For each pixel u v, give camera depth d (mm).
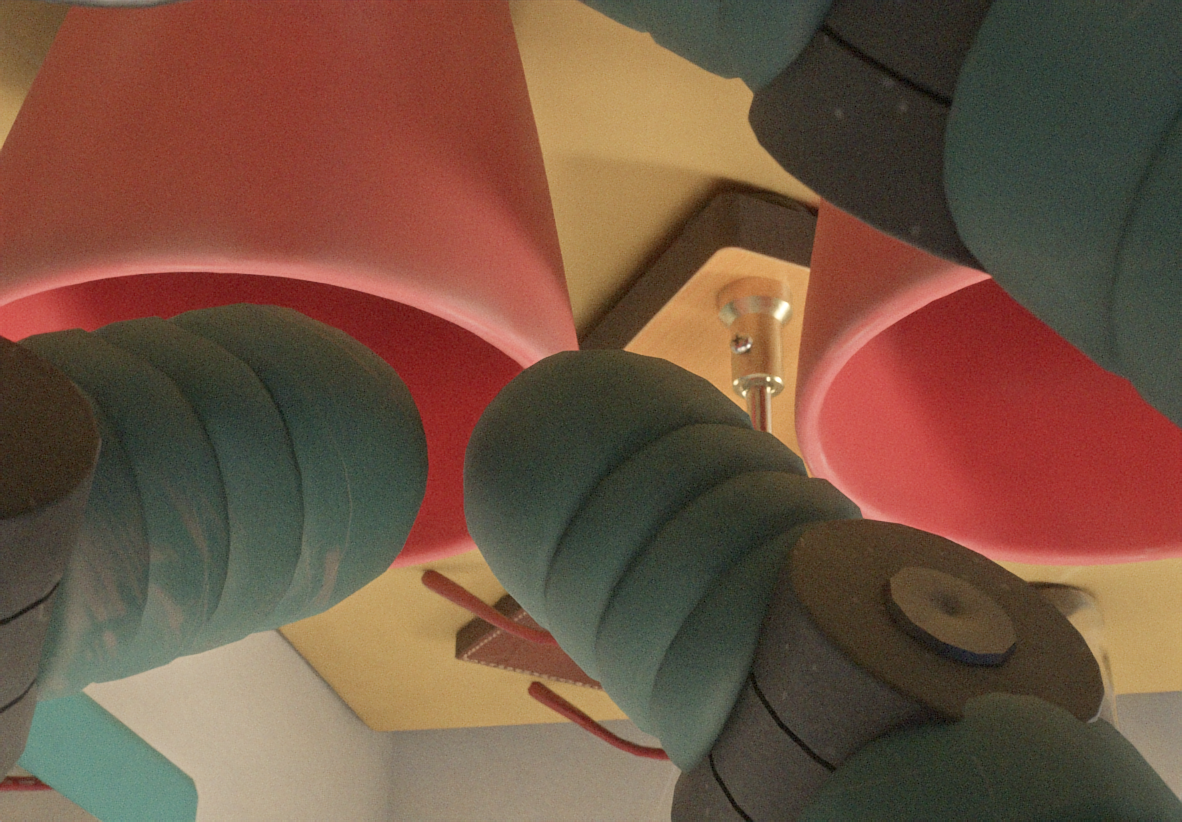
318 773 661
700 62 71
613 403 95
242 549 81
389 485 88
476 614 559
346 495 85
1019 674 83
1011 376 340
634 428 93
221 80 271
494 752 741
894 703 79
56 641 76
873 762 78
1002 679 82
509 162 291
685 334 409
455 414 337
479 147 284
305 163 262
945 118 62
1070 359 342
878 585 86
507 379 326
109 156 265
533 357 271
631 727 734
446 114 282
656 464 92
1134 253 54
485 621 600
